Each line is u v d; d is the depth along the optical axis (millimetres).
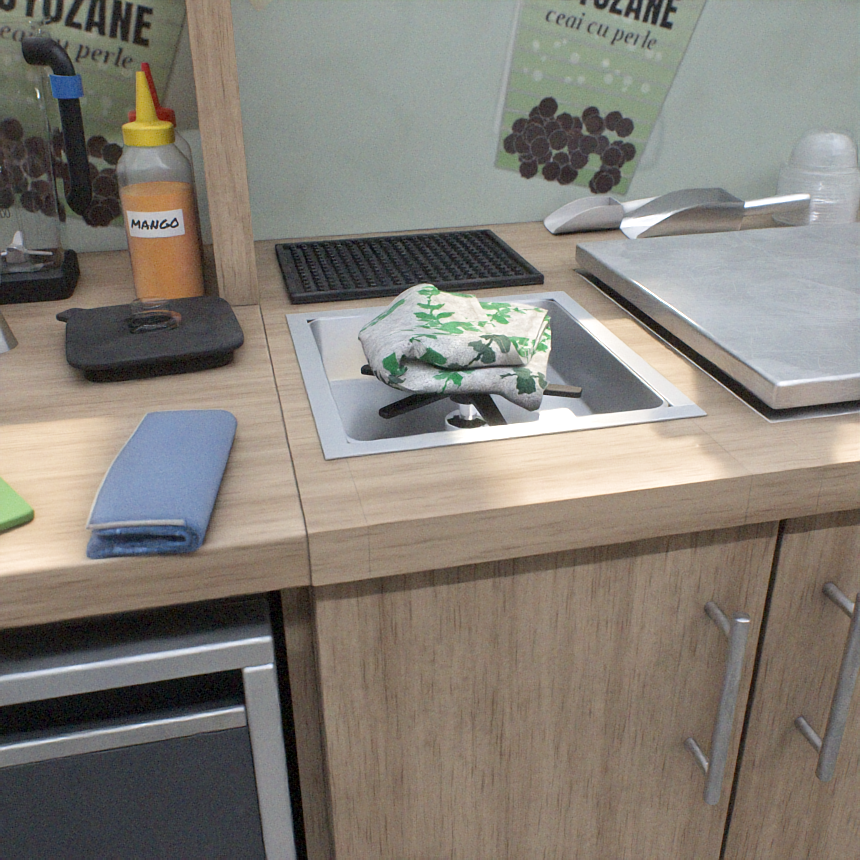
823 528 652
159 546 520
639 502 586
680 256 942
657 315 823
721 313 786
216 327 786
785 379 659
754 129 1214
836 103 1224
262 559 542
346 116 1091
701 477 595
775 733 734
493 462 616
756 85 1189
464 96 1112
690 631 666
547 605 625
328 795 682
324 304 912
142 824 630
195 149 1069
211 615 605
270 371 761
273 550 541
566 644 644
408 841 692
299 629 612
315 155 1102
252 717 608
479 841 710
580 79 1135
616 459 618
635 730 697
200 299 855
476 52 1094
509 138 1146
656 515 594
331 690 614
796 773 762
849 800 794
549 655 645
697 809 753
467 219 1178
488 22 1082
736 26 1150
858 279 866
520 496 576
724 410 684
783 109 1211
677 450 628
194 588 540
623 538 596
